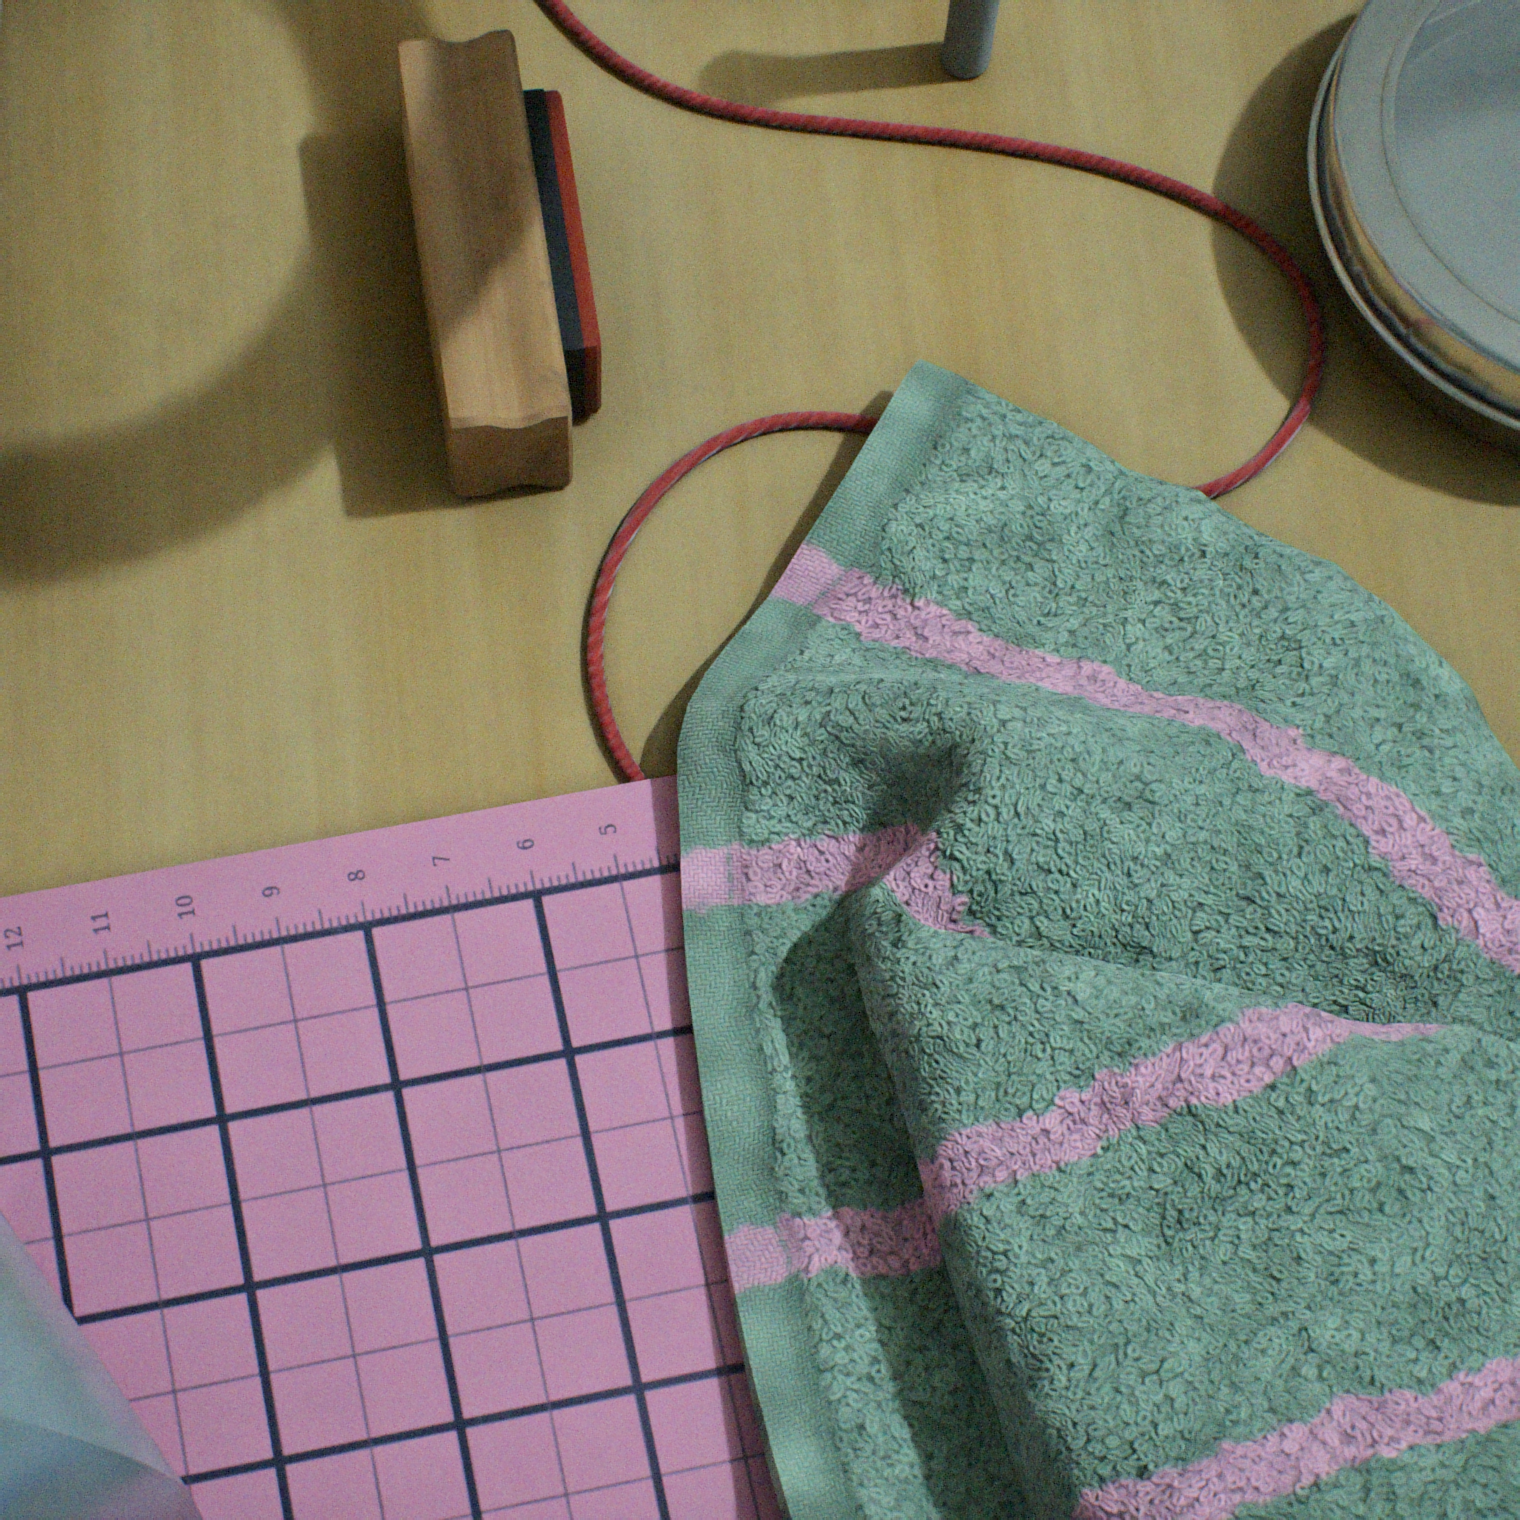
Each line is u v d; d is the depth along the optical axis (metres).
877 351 0.589
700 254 0.594
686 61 0.609
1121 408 0.587
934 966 0.515
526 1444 0.513
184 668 0.561
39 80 0.602
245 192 0.595
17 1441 0.434
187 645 0.563
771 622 0.562
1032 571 0.565
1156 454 0.584
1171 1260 0.500
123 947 0.540
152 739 0.556
